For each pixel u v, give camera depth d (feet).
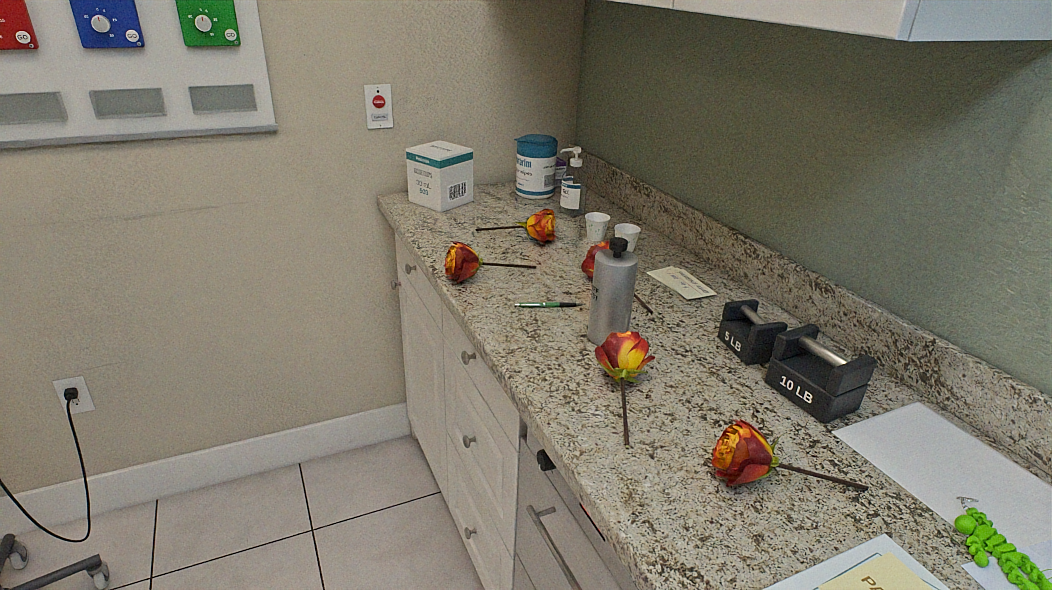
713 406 3.215
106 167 4.852
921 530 2.542
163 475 6.247
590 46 5.901
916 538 2.505
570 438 2.958
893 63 3.259
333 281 6.097
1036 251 2.806
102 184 4.894
